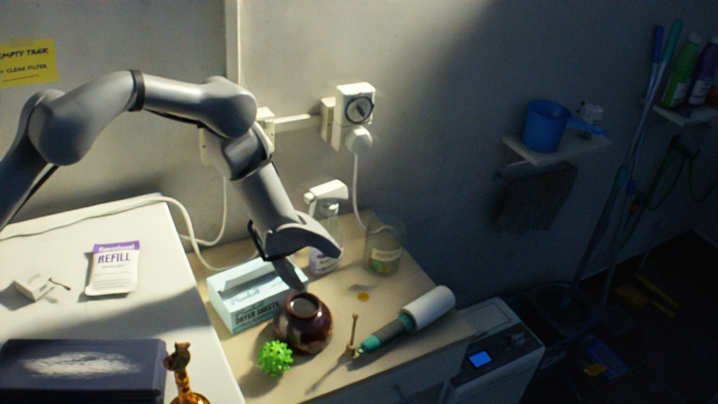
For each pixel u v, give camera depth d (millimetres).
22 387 590
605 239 2173
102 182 978
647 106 1423
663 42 1598
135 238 896
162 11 858
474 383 1284
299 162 1183
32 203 926
